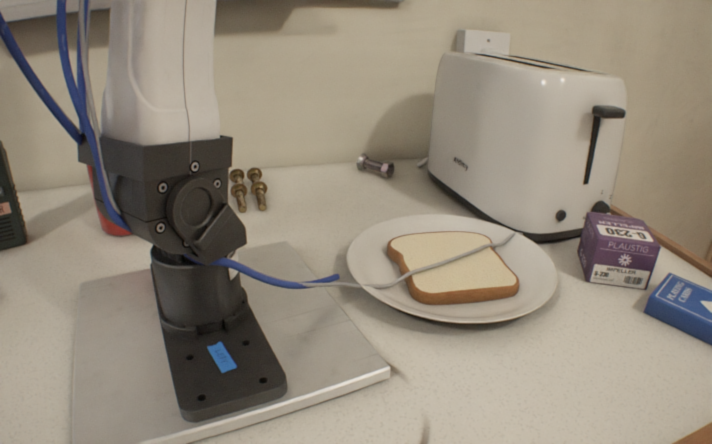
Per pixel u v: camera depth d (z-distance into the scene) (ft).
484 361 1.066
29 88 1.858
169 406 0.854
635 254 1.304
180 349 0.970
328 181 2.186
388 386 0.992
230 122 2.215
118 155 0.774
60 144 2.012
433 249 1.455
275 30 2.084
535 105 1.438
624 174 3.062
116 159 0.779
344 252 1.555
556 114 1.422
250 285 1.281
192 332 0.996
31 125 1.930
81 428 0.772
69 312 1.174
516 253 1.493
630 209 3.229
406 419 0.903
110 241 1.577
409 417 0.908
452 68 1.863
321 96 2.283
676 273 1.435
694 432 0.783
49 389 0.901
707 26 2.725
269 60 2.138
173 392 0.891
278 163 2.373
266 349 0.989
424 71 2.365
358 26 2.178
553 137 1.451
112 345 1.008
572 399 0.938
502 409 0.923
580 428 0.860
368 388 0.985
